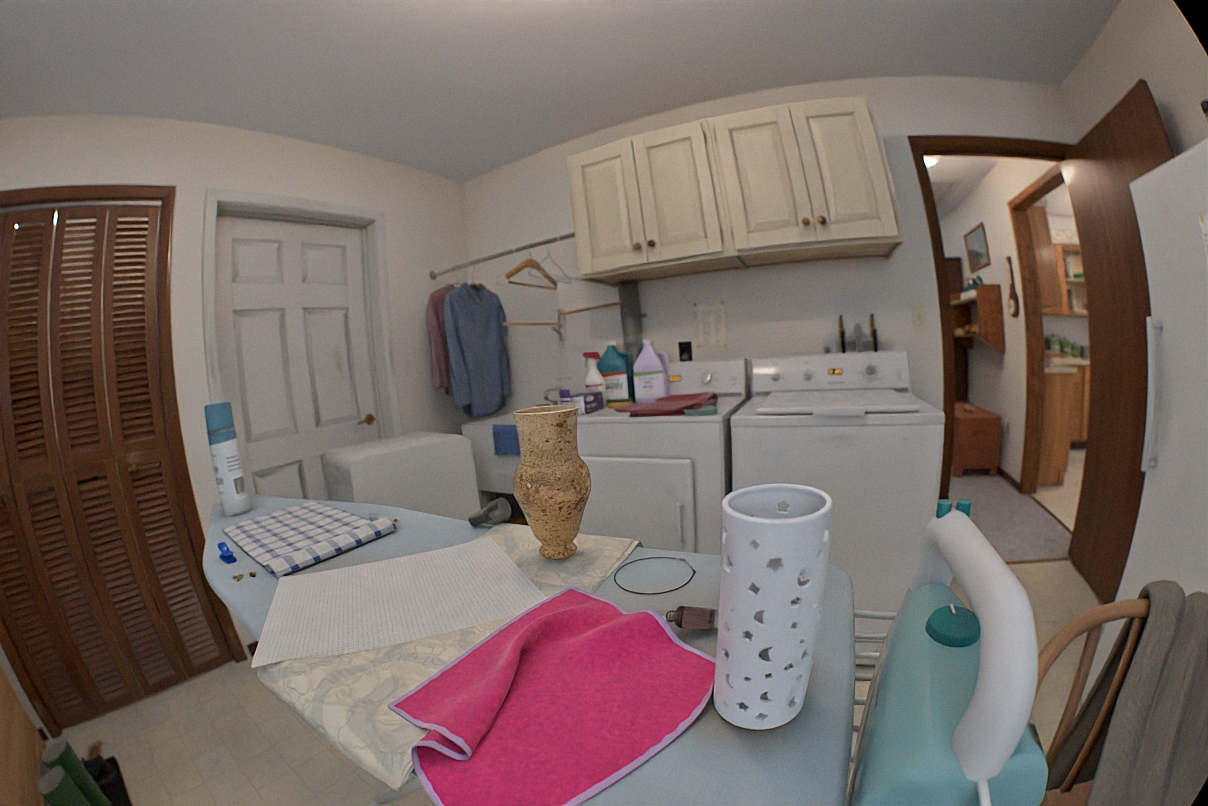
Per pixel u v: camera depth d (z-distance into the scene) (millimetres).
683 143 1617
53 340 860
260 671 303
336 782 914
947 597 223
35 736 437
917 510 1054
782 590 201
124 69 685
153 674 1092
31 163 594
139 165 1054
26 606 658
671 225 1714
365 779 947
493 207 2648
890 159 1459
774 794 164
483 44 1328
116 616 1014
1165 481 331
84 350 991
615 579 450
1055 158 947
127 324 1146
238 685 1289
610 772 203
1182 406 272
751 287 1948
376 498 1493
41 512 805
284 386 1896
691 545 1479
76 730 664
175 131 1155
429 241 2536
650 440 1532
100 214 959
